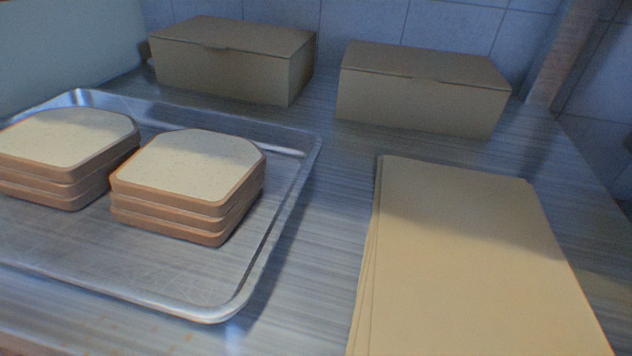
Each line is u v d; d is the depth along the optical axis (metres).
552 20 0.530
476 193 0.333
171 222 0.258
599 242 0.299
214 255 0.252
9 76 0.356
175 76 0.480
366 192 0.331
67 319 0.208
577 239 0.300
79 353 0.193
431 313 0.224
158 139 0.305
